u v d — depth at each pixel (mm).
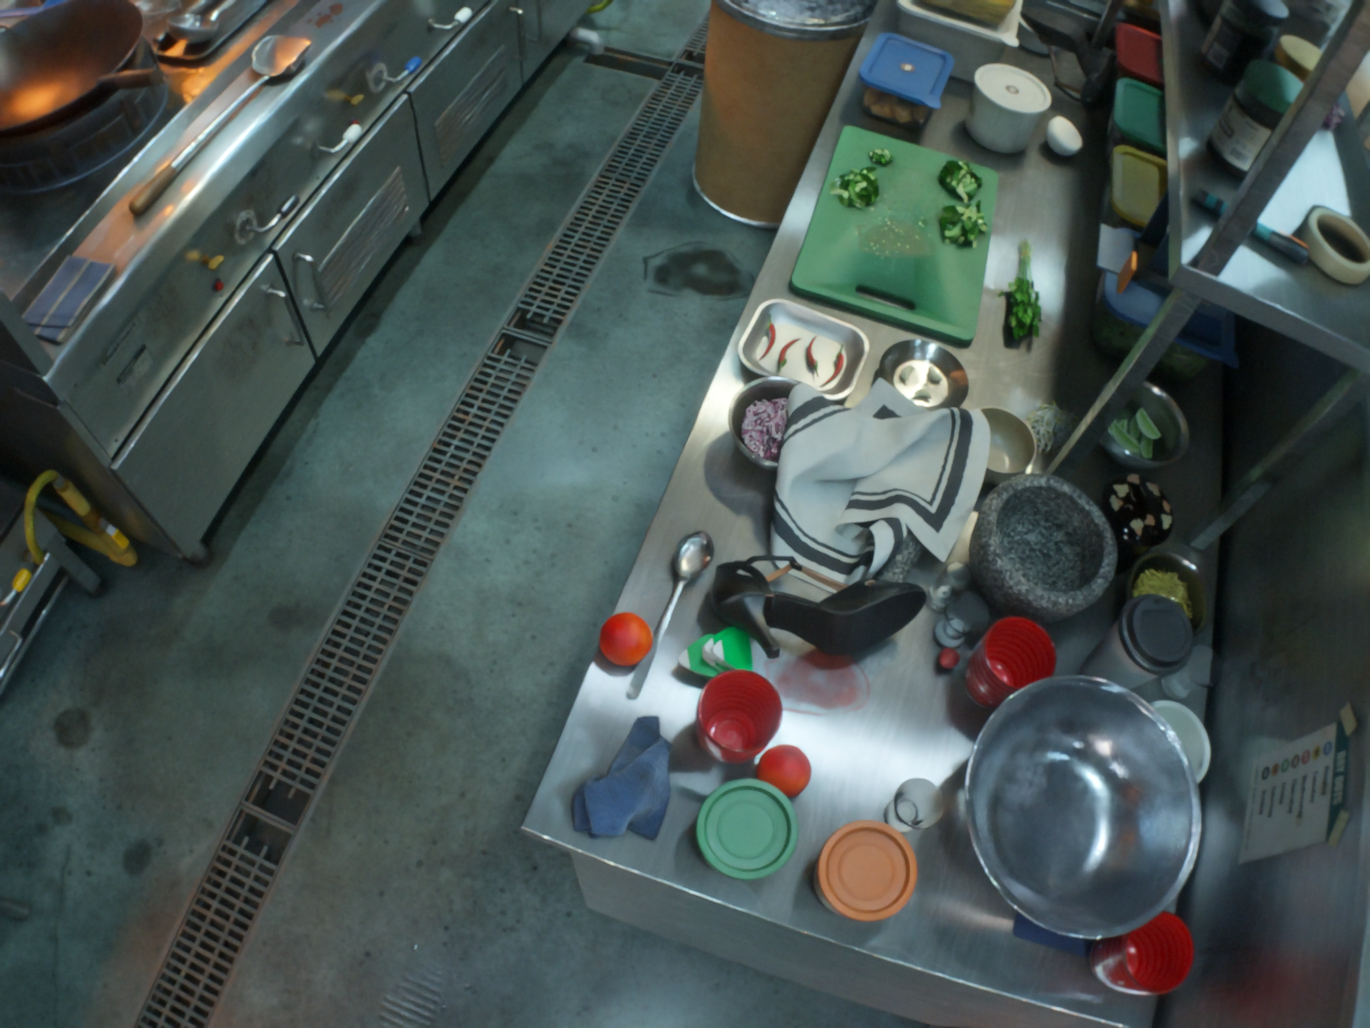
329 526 2028
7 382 1315
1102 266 950
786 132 2211
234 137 1480
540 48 2540
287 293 1830
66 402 1340
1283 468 937
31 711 1784
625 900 1240
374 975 1603
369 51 1784
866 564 1044
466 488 2092
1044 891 892
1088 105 1519
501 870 1711
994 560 969
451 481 2097
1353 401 814
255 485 2068
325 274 1936
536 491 2092
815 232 1321
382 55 1836
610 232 2477
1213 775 963
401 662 1893
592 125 2688
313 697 1912
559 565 2011
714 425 1171
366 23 1675
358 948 1624
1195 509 1152
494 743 1826
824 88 2099
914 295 1274
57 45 1532
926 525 1064
